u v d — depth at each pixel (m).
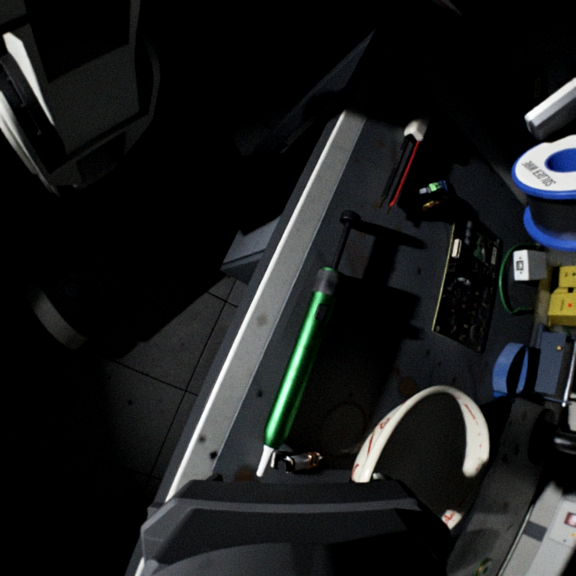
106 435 0.857
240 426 0.237
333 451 0.273
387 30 0.320
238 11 1.048
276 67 1.117
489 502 0.400
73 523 0.785
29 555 0.701
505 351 0.386
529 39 1.380
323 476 0.268
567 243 0.116
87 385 0.841
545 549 0.385
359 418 0.285
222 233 1.029
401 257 0.309
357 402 0.284
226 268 0.794
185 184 0.783
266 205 0.729
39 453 0.763
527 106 0.380
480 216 0.373
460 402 0.276
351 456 0.281
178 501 0.108
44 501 0.753
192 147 0.985
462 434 0.292
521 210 0.427
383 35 0.317
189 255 0.983
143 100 0.343
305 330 0.246
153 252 0.758
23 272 0.768
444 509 0.278
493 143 0.404
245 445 0.238
